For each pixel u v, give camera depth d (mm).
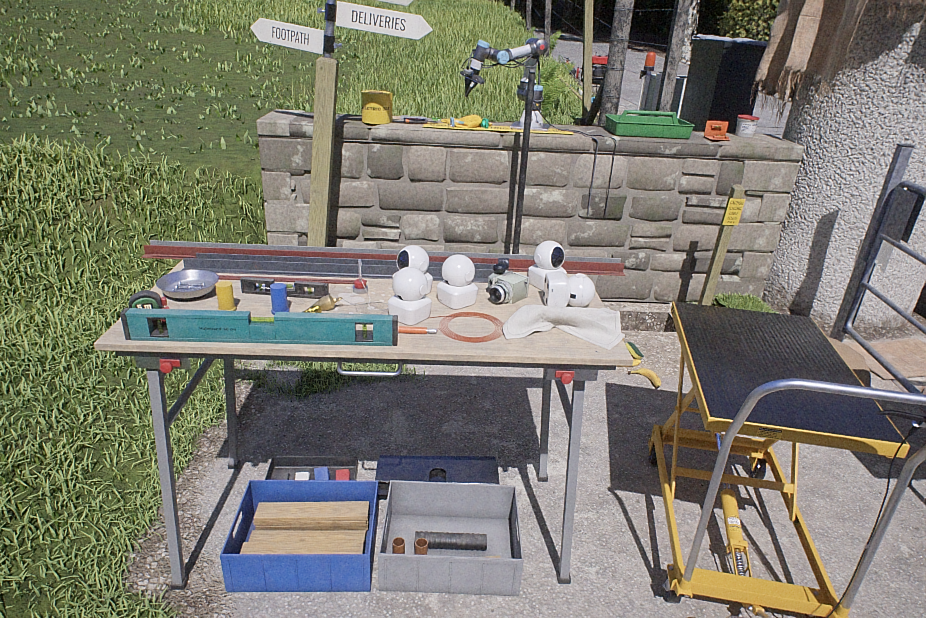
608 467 2307
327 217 3165
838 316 3235
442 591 1755
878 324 3468
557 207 3419
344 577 1720
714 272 3288
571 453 1610
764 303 3500
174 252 1829
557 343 1464
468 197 3380
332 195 3356
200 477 2143
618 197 3403
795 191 3481
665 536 2010
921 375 3045
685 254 3583
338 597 1737
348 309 1569
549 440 2436
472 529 1977
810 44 3185
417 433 2432
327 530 1910
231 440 2137
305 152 3240
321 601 1722
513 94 7218
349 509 1917
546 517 2058
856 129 3158
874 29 3000
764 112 12807
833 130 3242
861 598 1828
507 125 3441
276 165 3265
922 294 4057
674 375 2942
